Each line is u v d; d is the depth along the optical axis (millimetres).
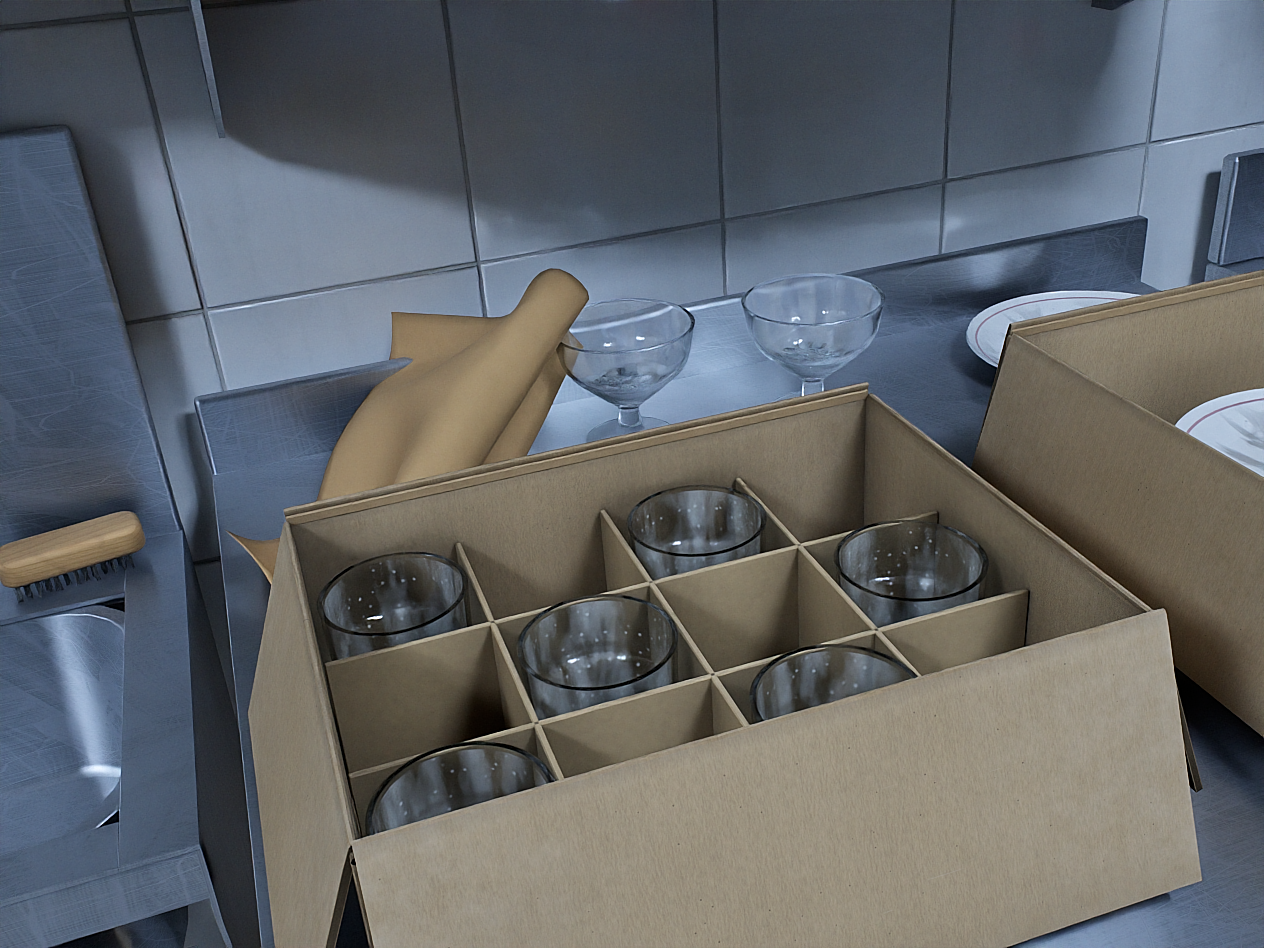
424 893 436
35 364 871
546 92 938
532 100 937
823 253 1074
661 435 689
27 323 858
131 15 831
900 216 1083
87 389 890
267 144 890
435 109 918
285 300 941
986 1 1024
